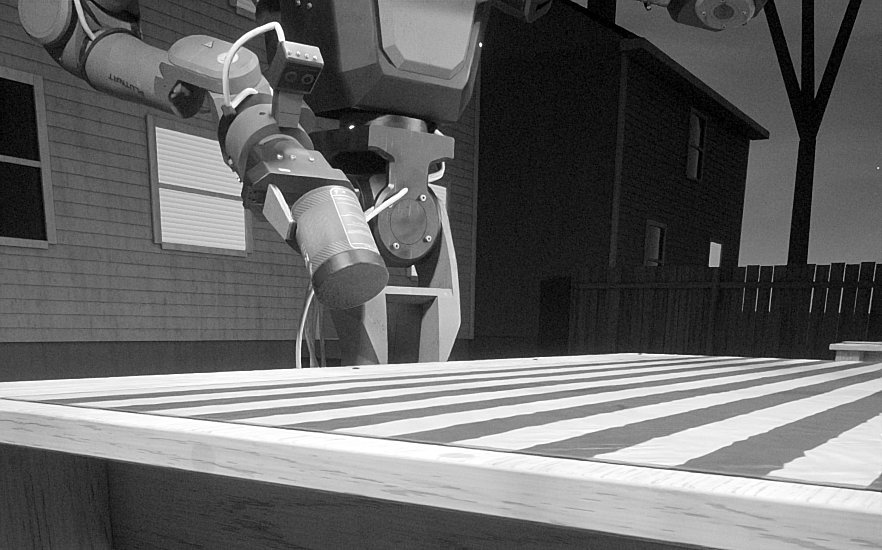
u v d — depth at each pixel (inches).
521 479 11.51
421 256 47.09
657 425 16.19
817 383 30.20
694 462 11.97
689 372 35.85
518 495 11.58
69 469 21.86
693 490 10.33
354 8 40.93
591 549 15.92
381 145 43.81
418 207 46.01
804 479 10.79
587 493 11.05
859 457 12.61
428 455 12.34
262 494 20.04
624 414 18.08
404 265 47.87
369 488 12.88
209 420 15.87
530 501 11.50
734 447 13.41
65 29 41.02
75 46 41.70
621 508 10.84
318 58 35.52
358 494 13.02
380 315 45.59
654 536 10.69
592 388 25.36
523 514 11.60
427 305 48.36
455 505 12.14
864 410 20.08
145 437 15.29
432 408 18.52
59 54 42.37
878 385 29.43
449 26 42.85
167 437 14.99
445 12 42.52
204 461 14.63
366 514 18.54
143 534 22.59
